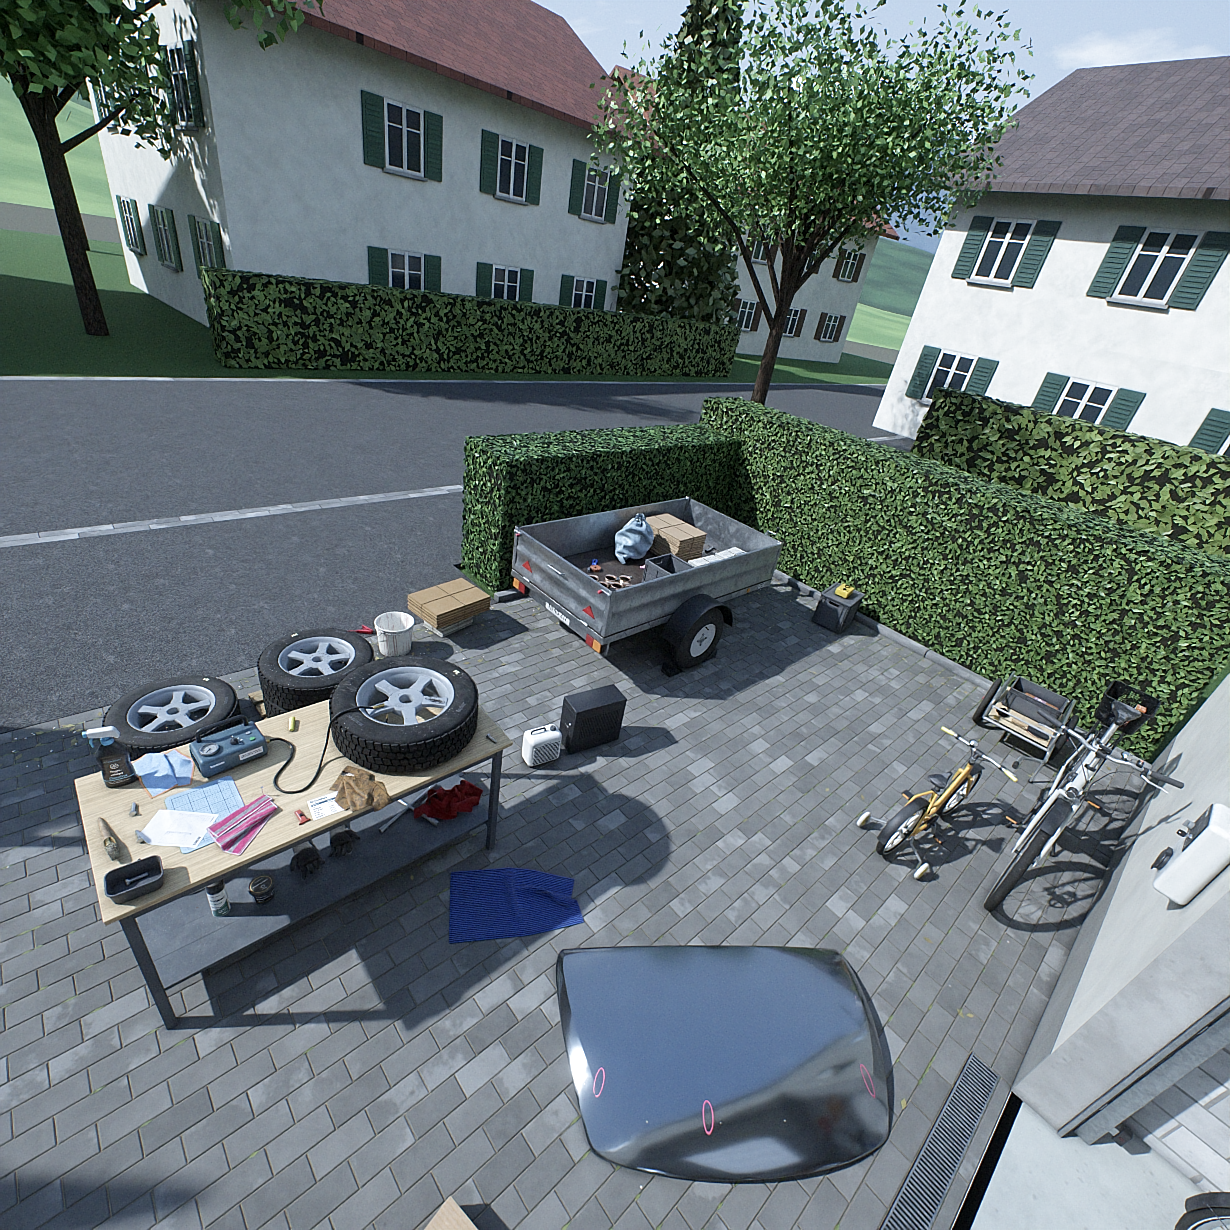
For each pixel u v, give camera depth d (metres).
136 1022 2.277
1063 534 4.756
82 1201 1.862
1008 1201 2.227
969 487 5.241
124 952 2.474
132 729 3.234
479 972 2.628
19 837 2.819
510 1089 2.282
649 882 3.146
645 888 3.112
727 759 4.046
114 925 2.557
